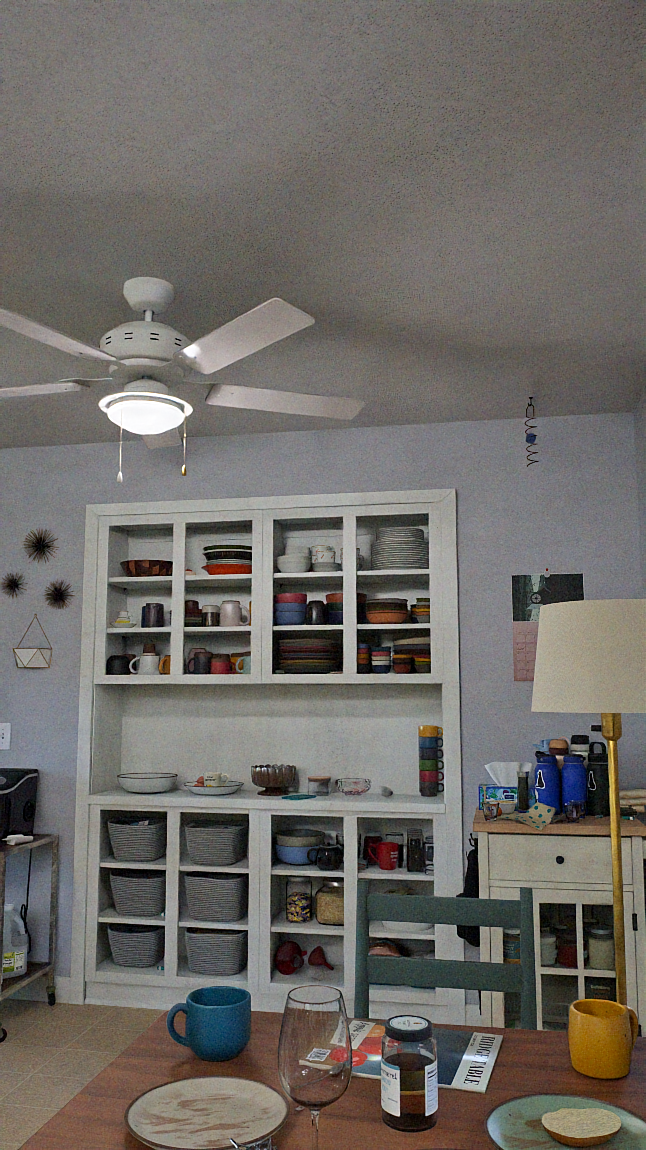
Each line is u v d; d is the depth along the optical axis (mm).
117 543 4180
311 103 1734
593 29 1535
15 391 2555
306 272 2435
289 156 1907
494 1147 1077
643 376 3226
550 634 1887
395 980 1864
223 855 3762
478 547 3684
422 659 3690
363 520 4063
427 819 3869
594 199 2070
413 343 2929
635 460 3606
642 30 1536
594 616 1816
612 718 1896
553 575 3603
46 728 3953
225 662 3860
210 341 2212
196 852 3784
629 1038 1281
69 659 3974
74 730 3925
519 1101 1158
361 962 1878
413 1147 1078
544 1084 1254
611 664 1782
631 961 2940
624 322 2758
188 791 4017
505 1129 1103
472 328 2807
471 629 3646
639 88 1686
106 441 4061
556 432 3683
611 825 1883
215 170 1958
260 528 3875
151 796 3815
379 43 1572
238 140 1851
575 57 1604
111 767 4074
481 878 3067
